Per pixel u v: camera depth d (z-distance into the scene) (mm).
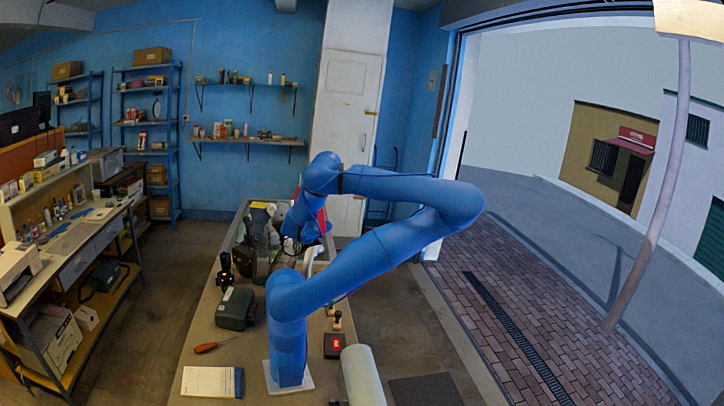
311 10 2822
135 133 3008
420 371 1926
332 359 858
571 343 2196
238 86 3060
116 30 2365
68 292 1623
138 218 3145
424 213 678
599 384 1685
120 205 1853
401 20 3007
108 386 1275
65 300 1545
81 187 1800
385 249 603
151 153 2878
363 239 622
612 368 1824
